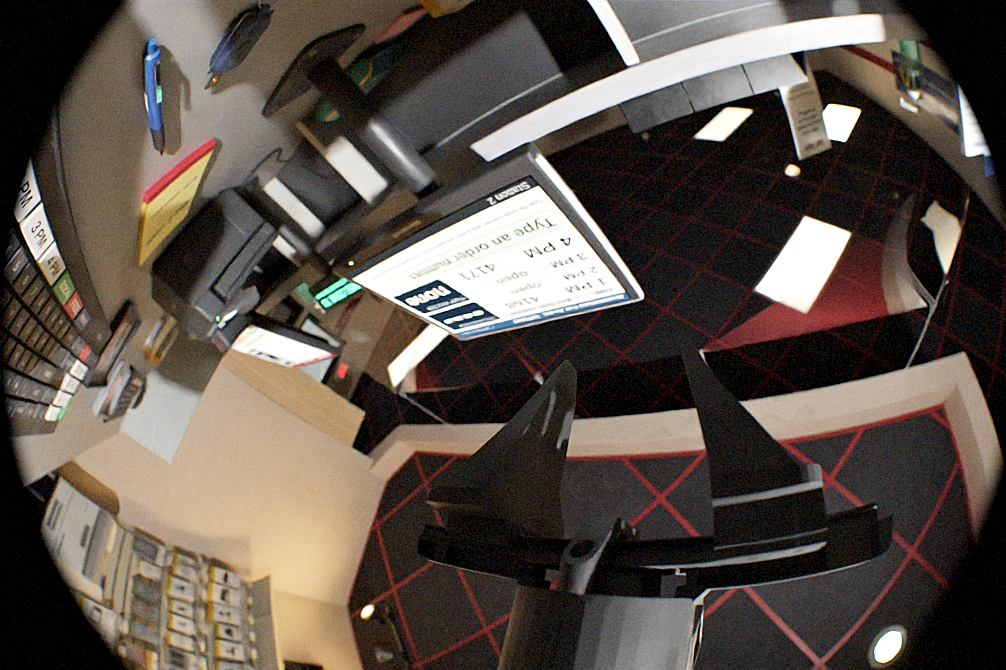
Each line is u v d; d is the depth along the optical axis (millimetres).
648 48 394
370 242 447
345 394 5783
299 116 491
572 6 426
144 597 789
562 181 352
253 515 1816
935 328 1391
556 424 147
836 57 3117
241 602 1302
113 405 416
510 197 357
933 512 615
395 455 2749
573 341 3713
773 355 2335
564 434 151
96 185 102
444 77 580
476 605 1699
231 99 211
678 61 331
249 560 1674
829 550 57
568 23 456
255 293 597
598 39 472
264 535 1832
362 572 2290
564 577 76
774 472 64
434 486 2476
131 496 1137
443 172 559
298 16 176
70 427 213
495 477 115
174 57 94
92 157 82
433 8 351
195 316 391
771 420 1290
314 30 225
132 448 1234
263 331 838
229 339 626
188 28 84
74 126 52
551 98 446
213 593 1178
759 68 326
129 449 1214
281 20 161
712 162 4119
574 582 74
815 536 52
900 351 1580
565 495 1892
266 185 803
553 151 7392
